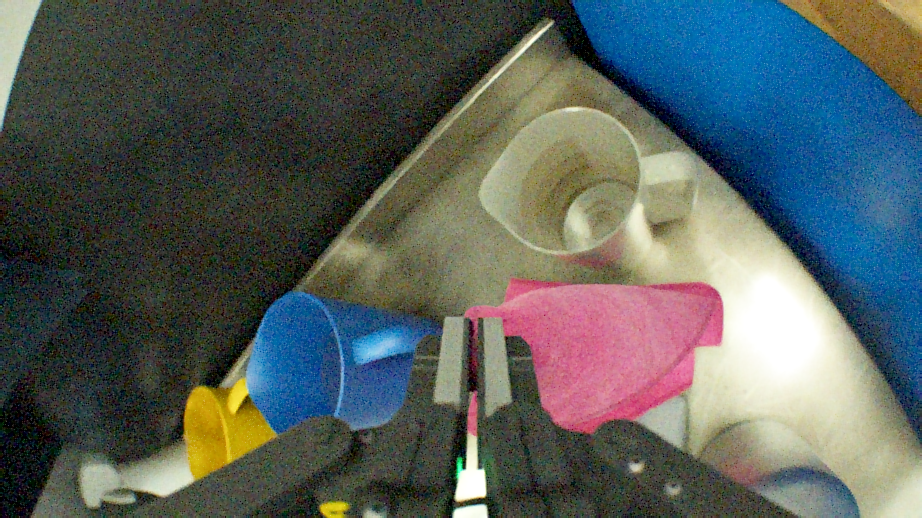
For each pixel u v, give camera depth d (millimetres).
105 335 351
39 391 329
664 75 302
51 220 231
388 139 388
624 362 163
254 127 300
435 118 399
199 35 219
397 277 431
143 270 330
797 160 203
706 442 246
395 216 431
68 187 226
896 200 124
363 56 306
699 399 257
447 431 69
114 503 687
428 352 101
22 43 135
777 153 223
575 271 331
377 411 276
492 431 69
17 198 196
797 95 158
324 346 359
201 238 348
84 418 418
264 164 332
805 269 230
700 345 263
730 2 151
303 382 333
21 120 166
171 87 234
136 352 399
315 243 444
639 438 64
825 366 208
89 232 265
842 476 177
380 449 71
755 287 250
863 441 174
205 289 398
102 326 340
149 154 259
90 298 307
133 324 367
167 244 328
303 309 318
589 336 145
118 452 532
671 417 252
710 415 249
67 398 371
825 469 119
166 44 209
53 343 306
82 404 397
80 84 185
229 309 443
